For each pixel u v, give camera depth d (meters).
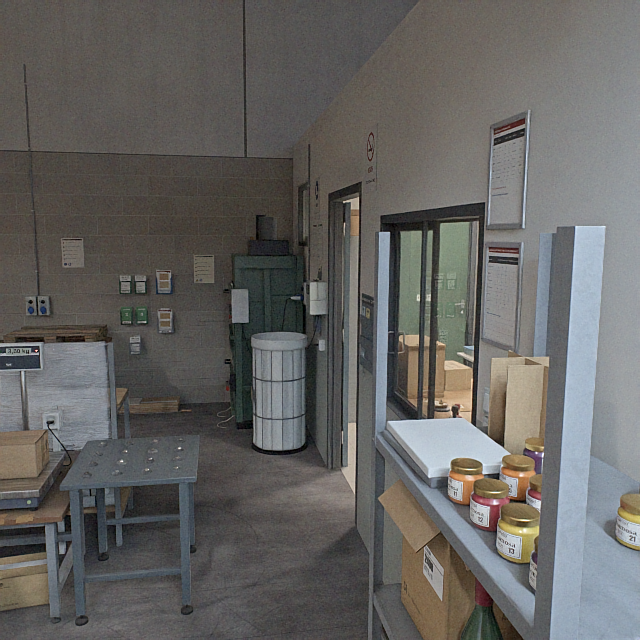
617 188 1.243
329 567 3.228
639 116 1.175
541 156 1.528
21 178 5.806
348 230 4.382
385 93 2.889
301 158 5.666
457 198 2.060
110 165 5.934
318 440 5.007
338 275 4.410
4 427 5.558
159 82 5.911
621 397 1.243
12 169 5.781
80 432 5.427
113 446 3.135
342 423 4.607
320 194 4.696
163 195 6.061
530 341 1.599
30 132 5.766
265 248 5.377
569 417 0.638
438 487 1.113
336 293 4.413
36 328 5.875
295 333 5.182
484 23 1.832
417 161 2.455
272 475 4.470
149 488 4.228
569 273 0.621
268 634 2.681
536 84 1.545
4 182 5.784
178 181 6.068
